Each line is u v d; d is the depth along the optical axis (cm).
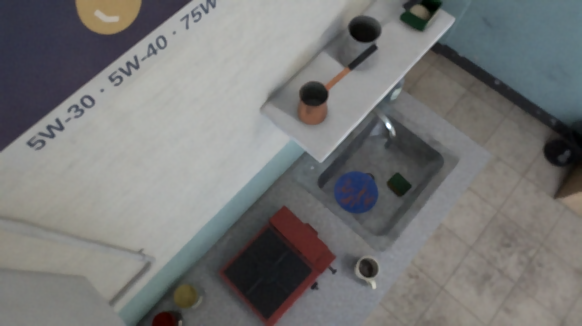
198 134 70.6
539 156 241.0
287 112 83.8
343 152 148.2
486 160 144.3
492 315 207.0
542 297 210.0
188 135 67.9
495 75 248.9
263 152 108.1
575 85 212.6
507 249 219.9
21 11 31.0
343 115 83.4
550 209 228.3
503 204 229.7
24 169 42.7
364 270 129.3
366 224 152.8
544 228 224.1
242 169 103.7
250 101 78.6
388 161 162.7
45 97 38.5
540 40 208.1
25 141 40.2
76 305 59.9
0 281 48.6
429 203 138.4
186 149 70.8
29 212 48.6
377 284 128.3
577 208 218.1
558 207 228.7
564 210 228.0
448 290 212.0
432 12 93.2
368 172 160.8
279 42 71.1
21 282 52.5
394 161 162.6
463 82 261.6
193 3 46.1
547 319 205.8
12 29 31.4
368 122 150.4
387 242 133.1
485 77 256.3
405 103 153.6
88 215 59.8
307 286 120.9
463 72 264.5
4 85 34.1
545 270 215.3
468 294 211.1
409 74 264.2
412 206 137.8
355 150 164.3
